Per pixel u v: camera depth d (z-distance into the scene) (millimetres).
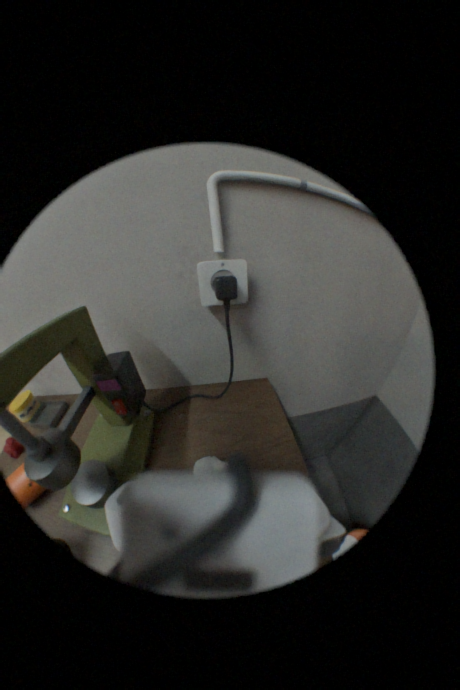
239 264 197
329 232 175
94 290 236
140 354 327
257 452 226
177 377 367
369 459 459
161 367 349
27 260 165
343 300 253
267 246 206
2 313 214
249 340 315
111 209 154
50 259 181
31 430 272
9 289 186
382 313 259
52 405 346
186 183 142
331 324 289
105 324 280
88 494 141
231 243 206
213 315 283
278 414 278
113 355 218
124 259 211
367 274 209
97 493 145
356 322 282
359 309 261
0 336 251
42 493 153
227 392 343
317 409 476
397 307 241
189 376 366
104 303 254
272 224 182
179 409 318
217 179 131
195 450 242
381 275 202
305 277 234
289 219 173
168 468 218
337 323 287
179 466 221
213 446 245
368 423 502
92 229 168
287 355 339
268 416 279
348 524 433
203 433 267
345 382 404
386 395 409
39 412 315
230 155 109
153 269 227
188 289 252
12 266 159
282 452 217
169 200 159
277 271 232
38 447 95
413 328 262
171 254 215
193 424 285
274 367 358
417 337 251
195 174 132
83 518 129
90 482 156
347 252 191
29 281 193
